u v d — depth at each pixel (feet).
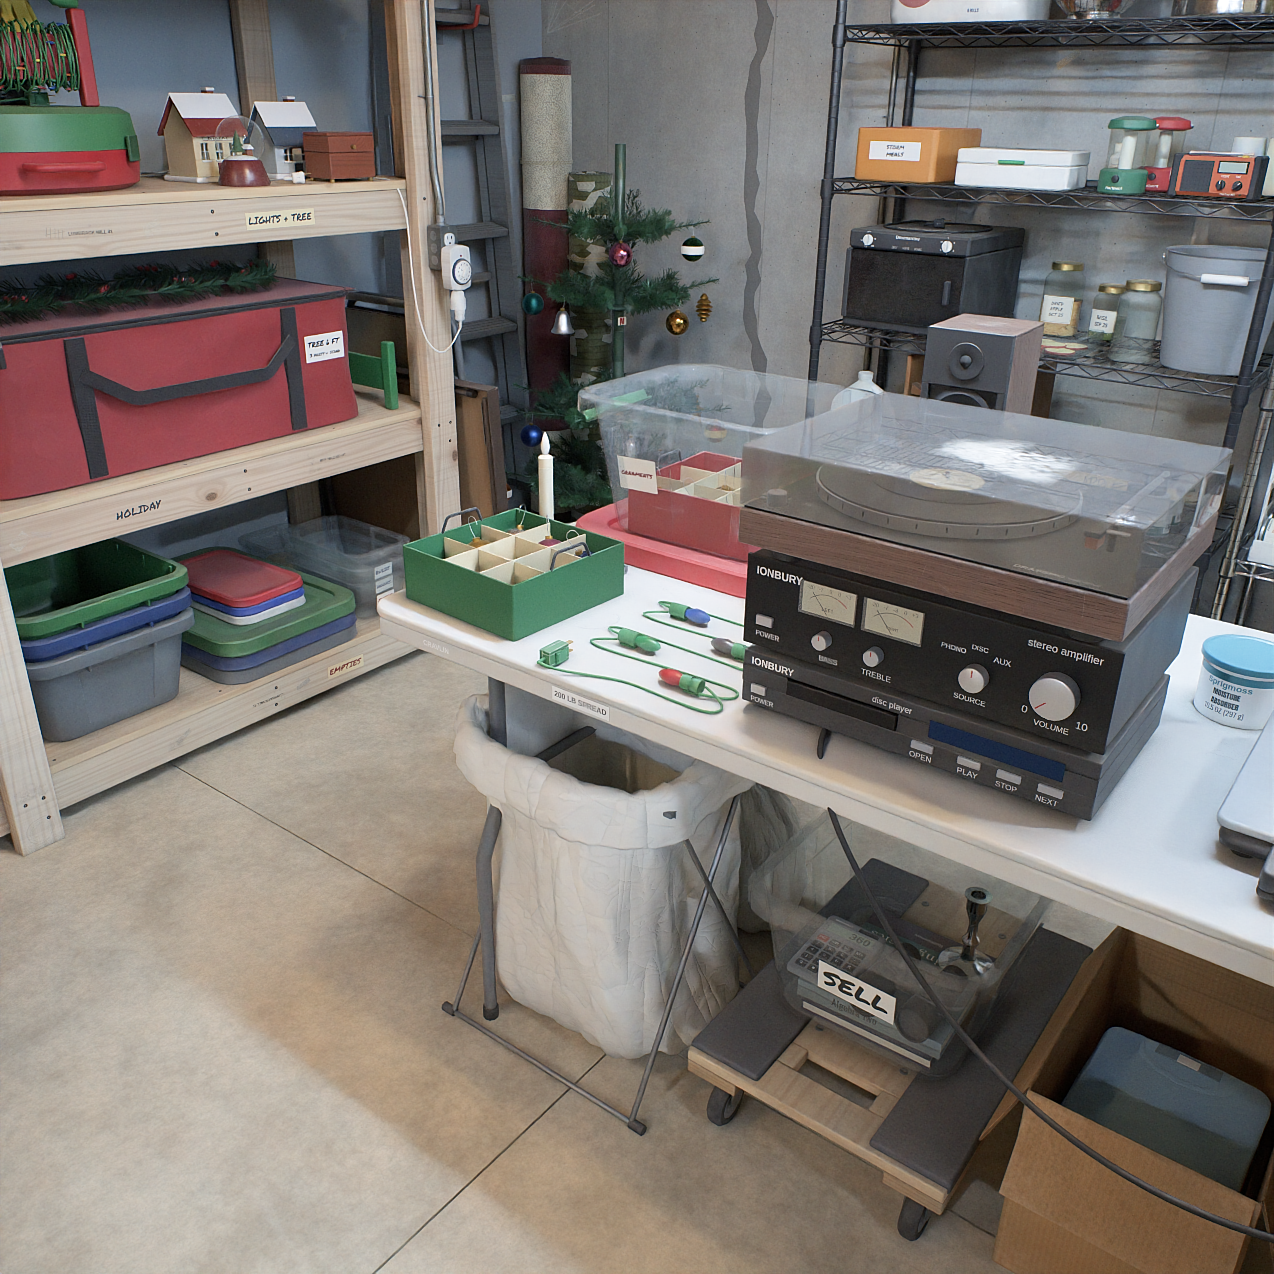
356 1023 6.361
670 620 5.468
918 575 3.884
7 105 7.394
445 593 5.441
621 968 5.551
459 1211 5.294
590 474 12.011
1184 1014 5.714
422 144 8.761
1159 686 4.329
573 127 12.444
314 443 8.848
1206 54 8.720
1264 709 4.540
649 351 12.800
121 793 8.418
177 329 7.872
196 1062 6.085
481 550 5.572
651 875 5.413
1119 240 9.511
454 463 9.942
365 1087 5.950
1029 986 5.983
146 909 7.223
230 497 8.379
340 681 9.724
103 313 7.809
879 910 4.169
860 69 10.354
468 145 11.905
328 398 9.030
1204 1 7.628
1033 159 8.434
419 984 6.650
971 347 5.229
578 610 5.509
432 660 10.497
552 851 5.423
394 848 7.854
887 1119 5.183
